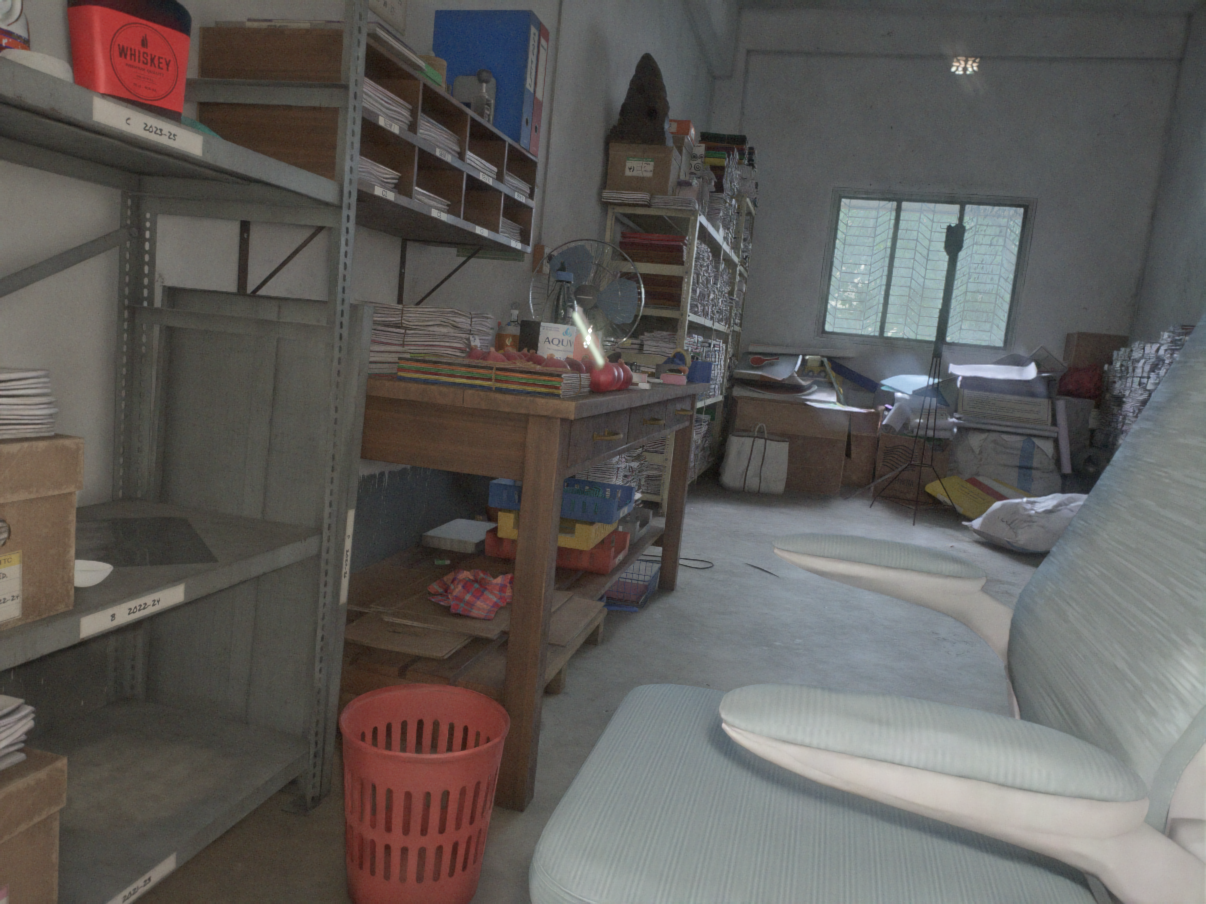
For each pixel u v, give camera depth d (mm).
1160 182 6710
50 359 1443
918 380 6499
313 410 1596
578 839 722
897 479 5944
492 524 2846
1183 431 826
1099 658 736
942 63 7008
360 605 1994
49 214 1407
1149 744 595
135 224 1551
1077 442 6279
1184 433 822
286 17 1915
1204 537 687
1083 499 4822
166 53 1087
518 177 2604
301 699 1632
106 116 957
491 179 2269
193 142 1087
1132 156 6754
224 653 1666
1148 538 778
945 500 5637
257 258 1923
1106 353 6545
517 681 1601
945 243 5152
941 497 5665
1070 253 6923
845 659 2662
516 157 2542
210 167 1375
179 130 1062
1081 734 725
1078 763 507
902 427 6459
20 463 924
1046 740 524
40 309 1413
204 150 1108
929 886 695
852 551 1052
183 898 1301
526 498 1562
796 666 2558
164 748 1489
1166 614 677
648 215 4754
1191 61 6400
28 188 1365
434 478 2972
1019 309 7049
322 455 1514
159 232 1638
